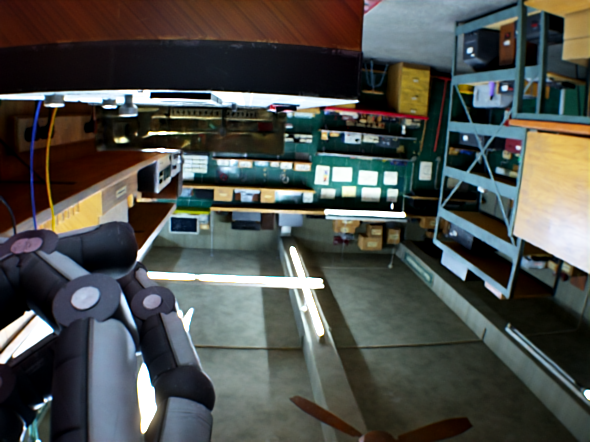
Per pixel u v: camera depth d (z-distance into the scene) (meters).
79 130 1.297
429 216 6.622
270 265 6.091
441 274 5.383
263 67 0.248
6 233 0.510
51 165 1.165
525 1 1.830
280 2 0.240
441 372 3.544
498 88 2.705
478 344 4.044
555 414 2.809
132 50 0.237
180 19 0.236
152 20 0.234
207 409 0.111
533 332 4.279
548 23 1.981
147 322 0.130
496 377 3.430
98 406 0.068
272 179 6.483
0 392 0.103
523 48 1.907
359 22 0.247
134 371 0.083
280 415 2.918
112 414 0.067
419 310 4.849
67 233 0.110
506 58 2.583
